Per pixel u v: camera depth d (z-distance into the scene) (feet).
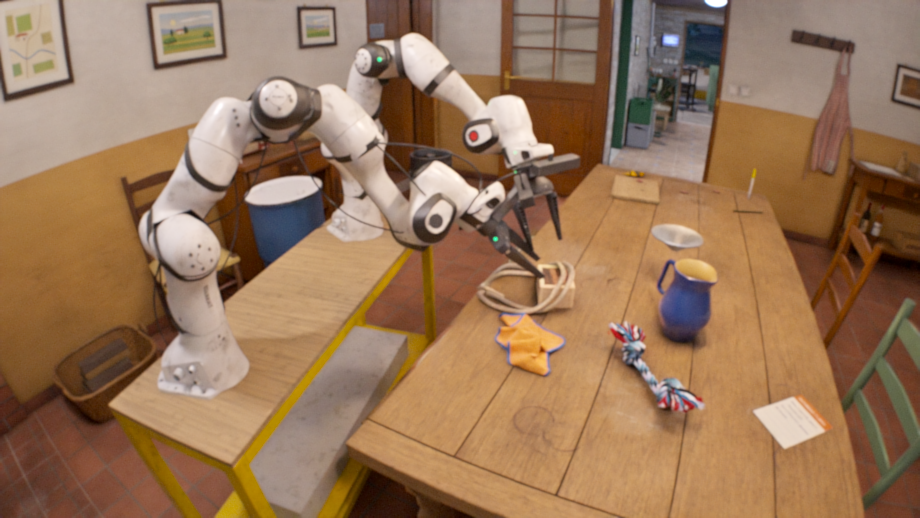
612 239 4.781
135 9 5.429
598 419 2.525
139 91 5.946
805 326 3.221
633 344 2.842
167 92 6.412
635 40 18.329
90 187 5.580
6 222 4.443
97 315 6.029
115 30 5.256
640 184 6.367
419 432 2.467
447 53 13.464
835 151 9.009
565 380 2.847
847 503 1.736
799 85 9.153
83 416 5.166
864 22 7.626
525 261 3.412
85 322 5.838
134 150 6.140
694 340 3.165
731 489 1.979
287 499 3.663
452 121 14.419
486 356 3.082
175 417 2.590
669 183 6.655
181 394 2.776
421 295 8.446
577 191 6.195
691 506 1.926
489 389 2.788
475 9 12.423
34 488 3.882
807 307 3.475
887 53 7.602
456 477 2.187
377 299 8.316
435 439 2.422
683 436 2.356
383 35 13.614
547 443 2.382
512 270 4.174
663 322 3.143
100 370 5.337
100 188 5.740
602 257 4.402
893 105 8.005
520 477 2.181
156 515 4.019
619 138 18.875
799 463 2.045
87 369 5.149
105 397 4.983
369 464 2.351
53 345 5.342
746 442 2.249
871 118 8.453
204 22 6.598
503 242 3.298
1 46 3.762
